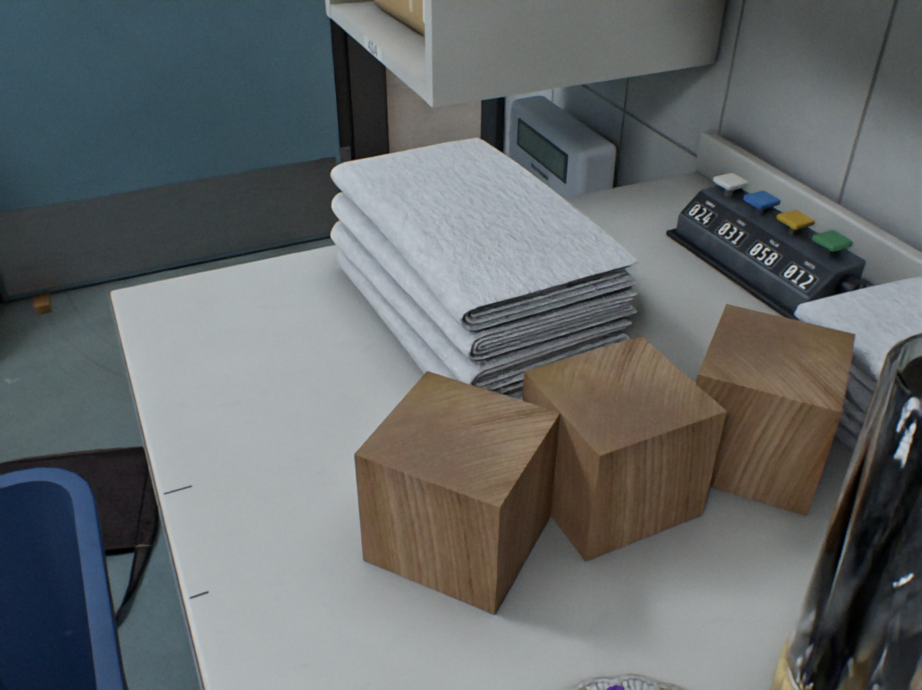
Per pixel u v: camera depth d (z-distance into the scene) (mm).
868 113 862
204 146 2458
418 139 2950
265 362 765
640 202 1016
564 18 930
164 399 723
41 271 2458
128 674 1532
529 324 674
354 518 619
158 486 644
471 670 522
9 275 2427
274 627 546
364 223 791
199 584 572
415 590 569
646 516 592
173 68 2313
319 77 2487
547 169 1278
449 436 546
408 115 2887
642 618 553
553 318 681
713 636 543
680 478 585
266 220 2656
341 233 842
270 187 2603
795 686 443
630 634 543
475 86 930
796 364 608
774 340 631
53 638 1014
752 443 610
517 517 539
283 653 531
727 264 888
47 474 907
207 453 672
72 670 1049
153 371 754
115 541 1744
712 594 568
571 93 1363
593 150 1189
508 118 1582
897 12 807
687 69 1096
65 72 2212
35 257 2430
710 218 907
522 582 575
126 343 786
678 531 611
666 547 600
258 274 883
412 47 1029
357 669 522
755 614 556
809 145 942
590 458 544
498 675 520
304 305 838
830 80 895
